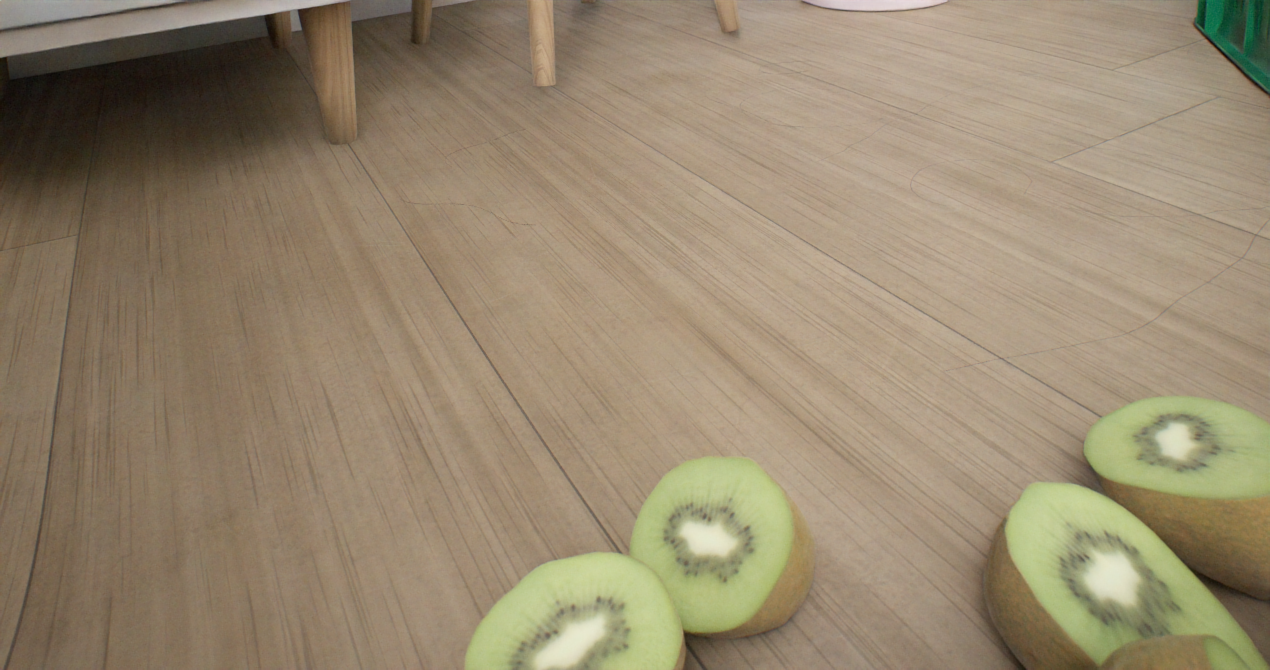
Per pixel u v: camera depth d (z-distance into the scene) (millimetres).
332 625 278
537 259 507
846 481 322
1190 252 442
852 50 845
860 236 501
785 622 265
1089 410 341
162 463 362
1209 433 275
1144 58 741
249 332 459
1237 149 551
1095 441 290
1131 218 485
